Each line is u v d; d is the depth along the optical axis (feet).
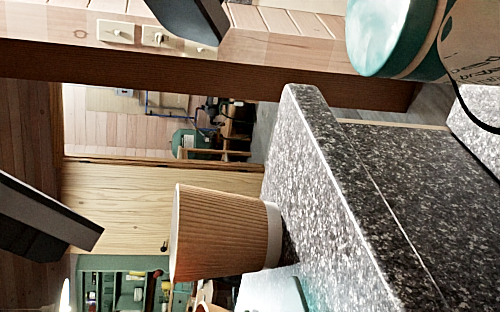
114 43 5.473
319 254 1.364
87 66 6.916
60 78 6.953
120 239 16.640
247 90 7.464
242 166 16.947
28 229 0.364
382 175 1.566
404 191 1.509
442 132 1.906
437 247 1.308
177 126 20.509
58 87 14.314
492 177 1.744
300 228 1.534
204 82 7.293
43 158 15.532
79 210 16.041
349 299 1.162
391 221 1.176
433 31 1.102
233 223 1.663
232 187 16.735
